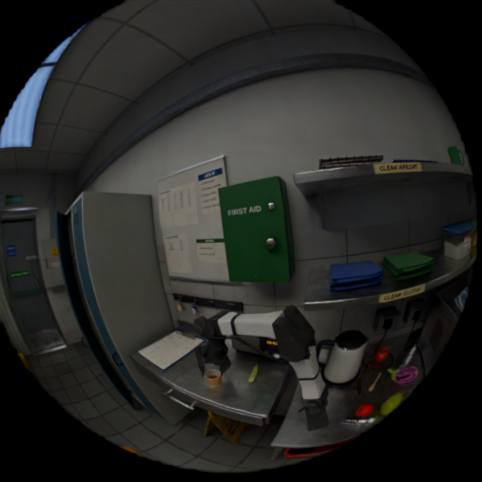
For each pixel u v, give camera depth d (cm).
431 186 32.7
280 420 64.8
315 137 57.4
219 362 46.8
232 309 77.1
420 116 27.8
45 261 134.1
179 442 41.0
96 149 153.5
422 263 25.0
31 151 83.4
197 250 83.5
